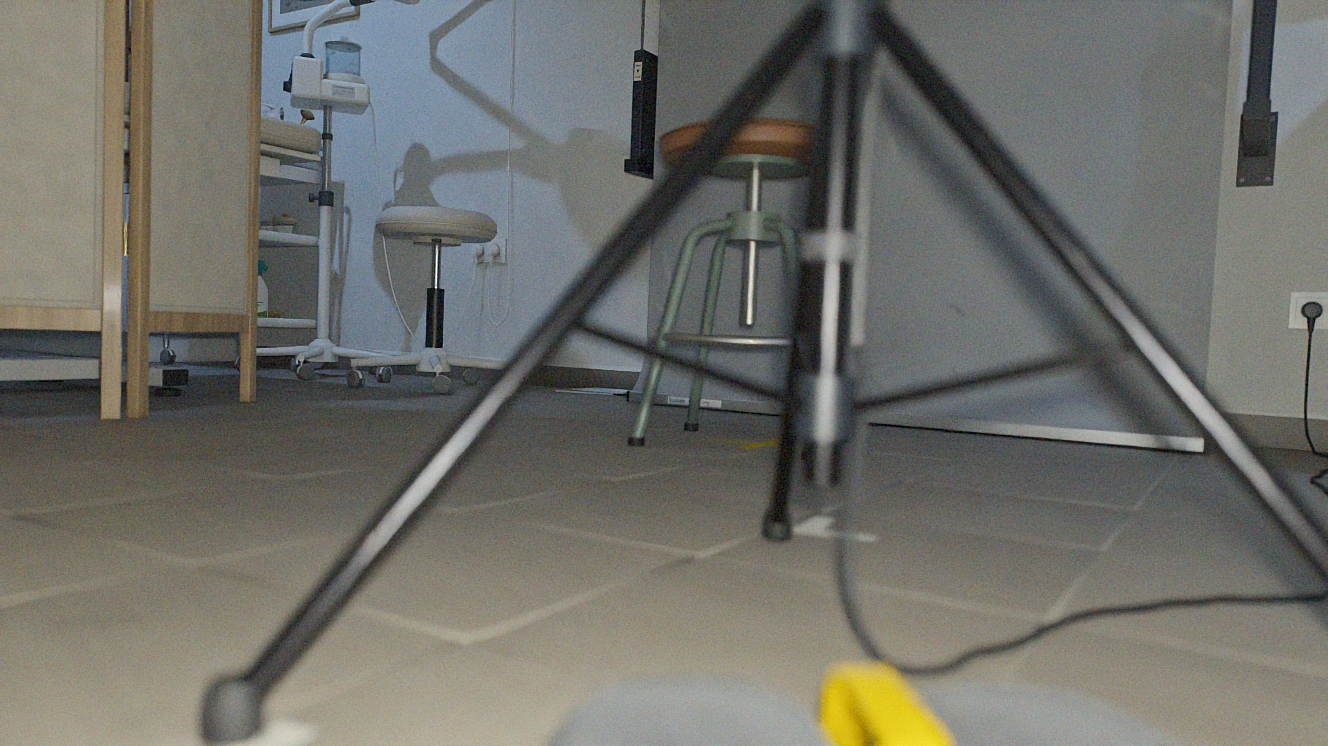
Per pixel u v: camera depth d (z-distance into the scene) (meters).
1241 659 0.640
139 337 1.766
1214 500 1.316
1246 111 1.775
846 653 0.619
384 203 3.562
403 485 0.486
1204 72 1.929
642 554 0.865
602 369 3.037
